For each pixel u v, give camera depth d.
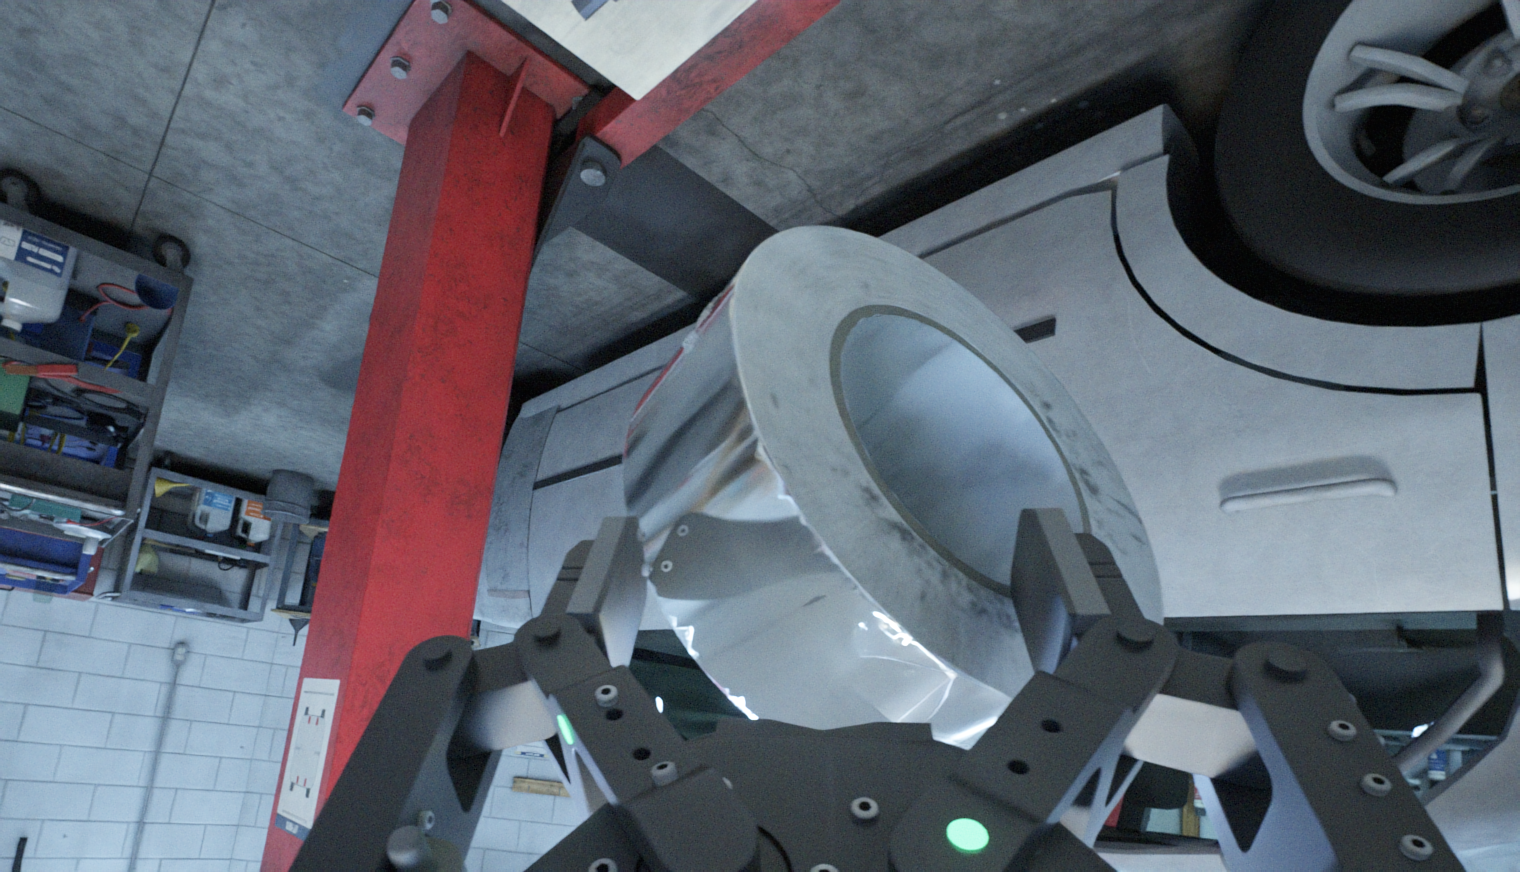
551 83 1.663
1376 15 1.132
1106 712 0.108
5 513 2.541
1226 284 1.142
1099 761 0.107
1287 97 1.158
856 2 1.424
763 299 0.178
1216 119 1.575
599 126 1.632
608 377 2.439
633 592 0.175
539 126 1.697
